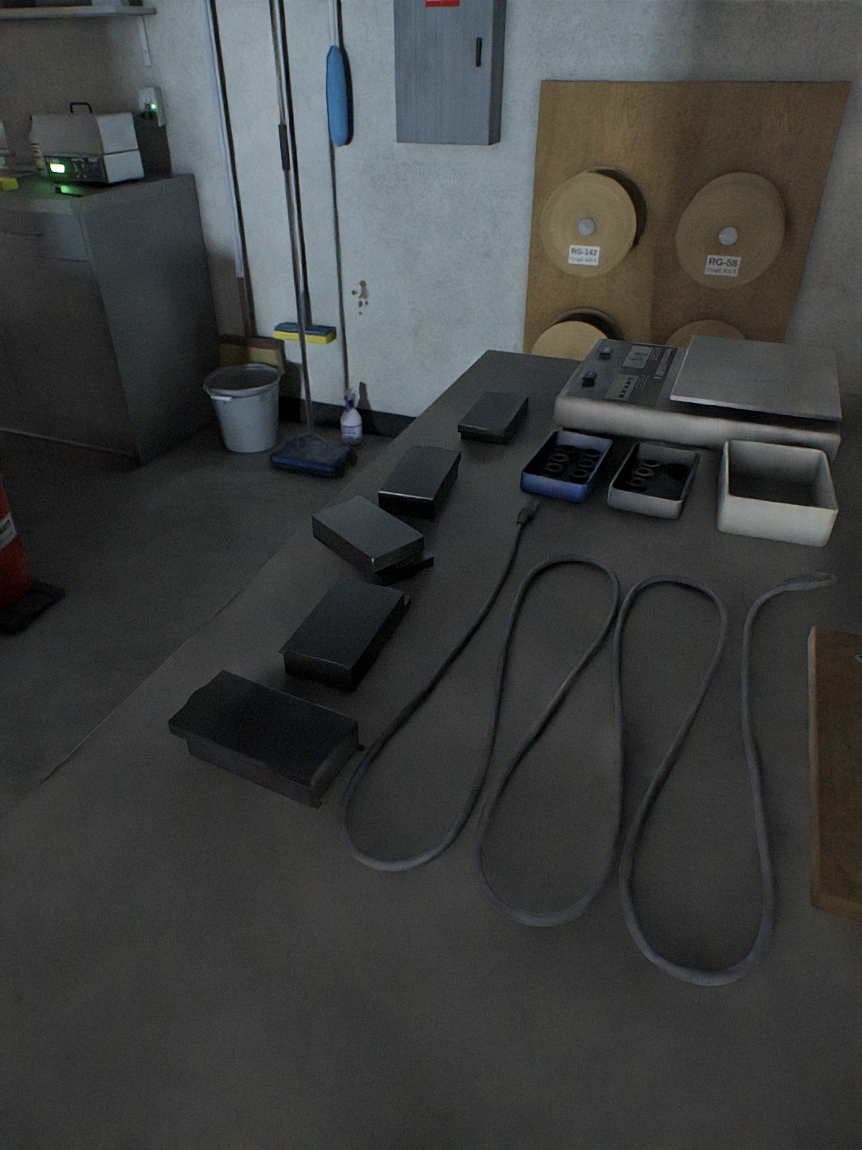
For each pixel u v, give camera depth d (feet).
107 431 9.578
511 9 7.063
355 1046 1.149
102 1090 1.104
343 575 2.181
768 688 1.781
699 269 6.937
